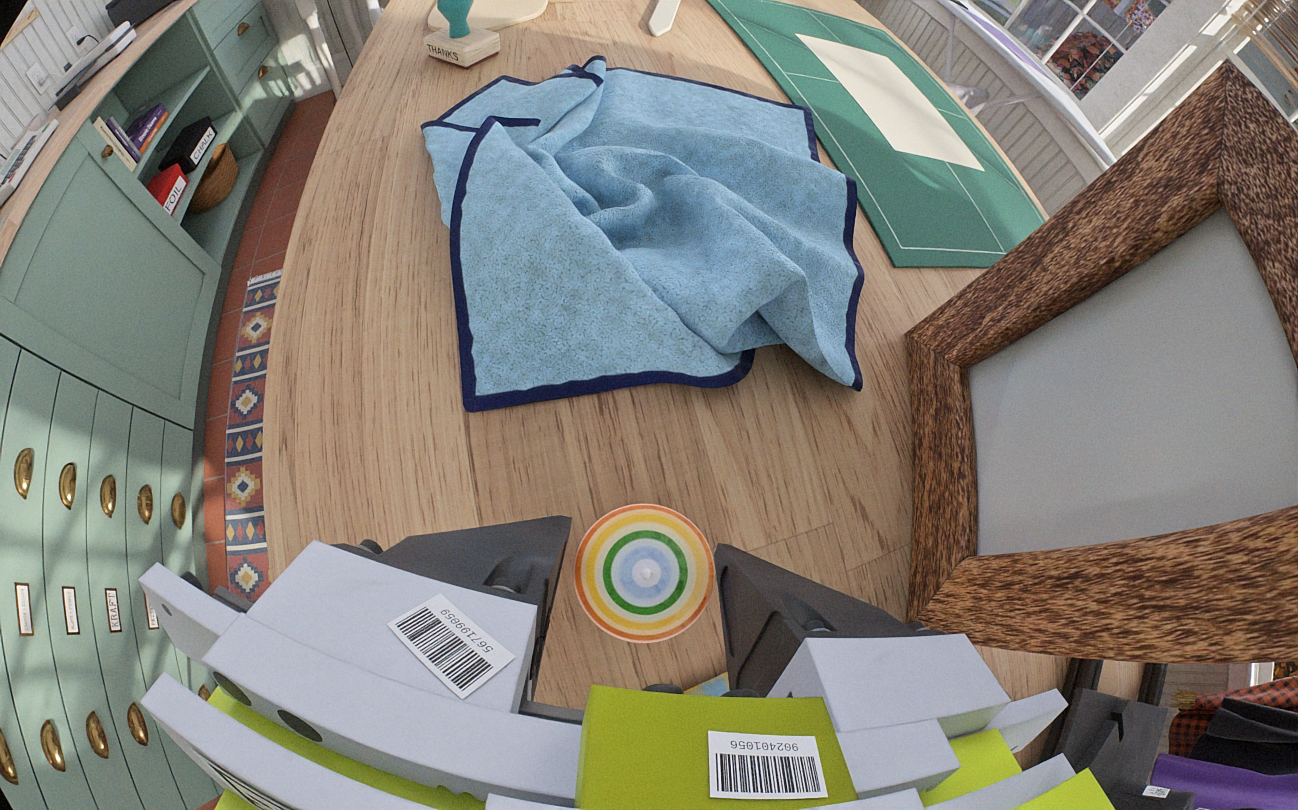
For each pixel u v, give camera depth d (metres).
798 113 0.277
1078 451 0.113
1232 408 0.053
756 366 0.203
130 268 0.505
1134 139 0.753
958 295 0.181
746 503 0.182
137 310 0.549
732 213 0.177
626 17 0.303
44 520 0.222
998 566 0.131
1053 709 0.061
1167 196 0.065
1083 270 0.106
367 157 0.206
